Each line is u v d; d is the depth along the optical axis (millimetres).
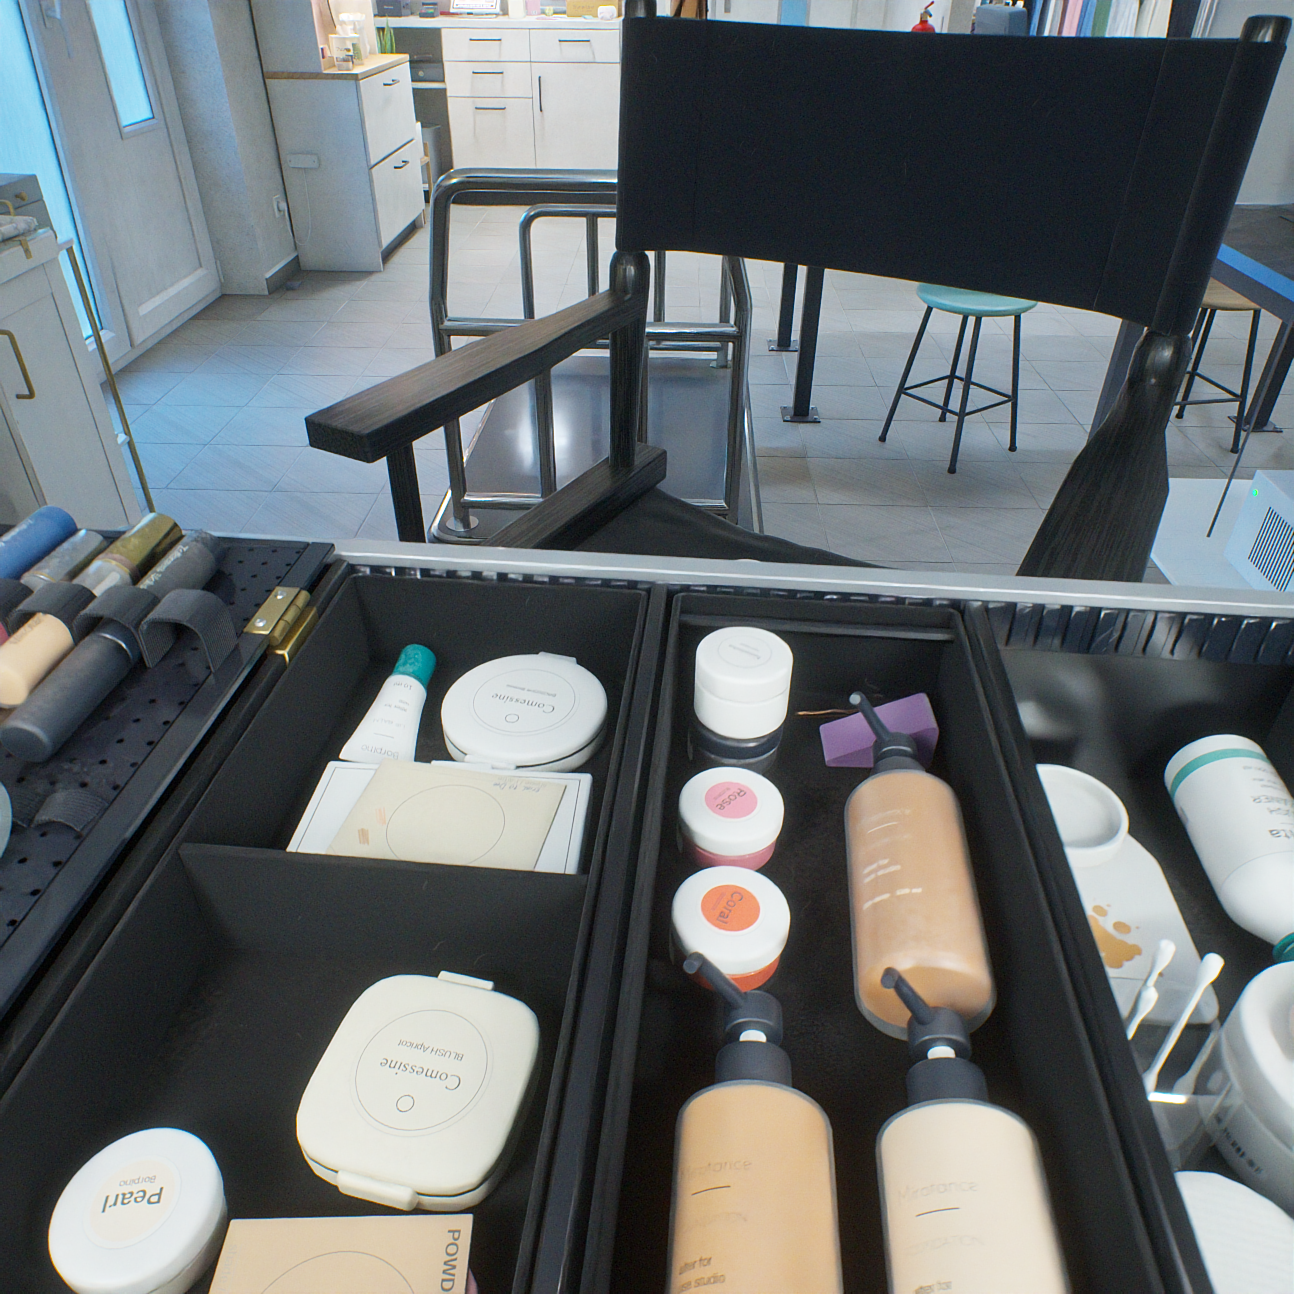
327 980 319
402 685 416
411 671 427
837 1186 267
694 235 961
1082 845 427
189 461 2853
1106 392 2138
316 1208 261
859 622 421
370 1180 255
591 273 2565
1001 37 769
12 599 356
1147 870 416
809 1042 302
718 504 1877
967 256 850
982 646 389
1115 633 421
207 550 396
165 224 3751
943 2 5212
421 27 5681
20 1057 244
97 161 3303
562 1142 225
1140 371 790
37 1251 248
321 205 4392
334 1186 266
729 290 2574
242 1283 231
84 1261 228
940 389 3369
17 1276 241
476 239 5068
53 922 262
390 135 4561
